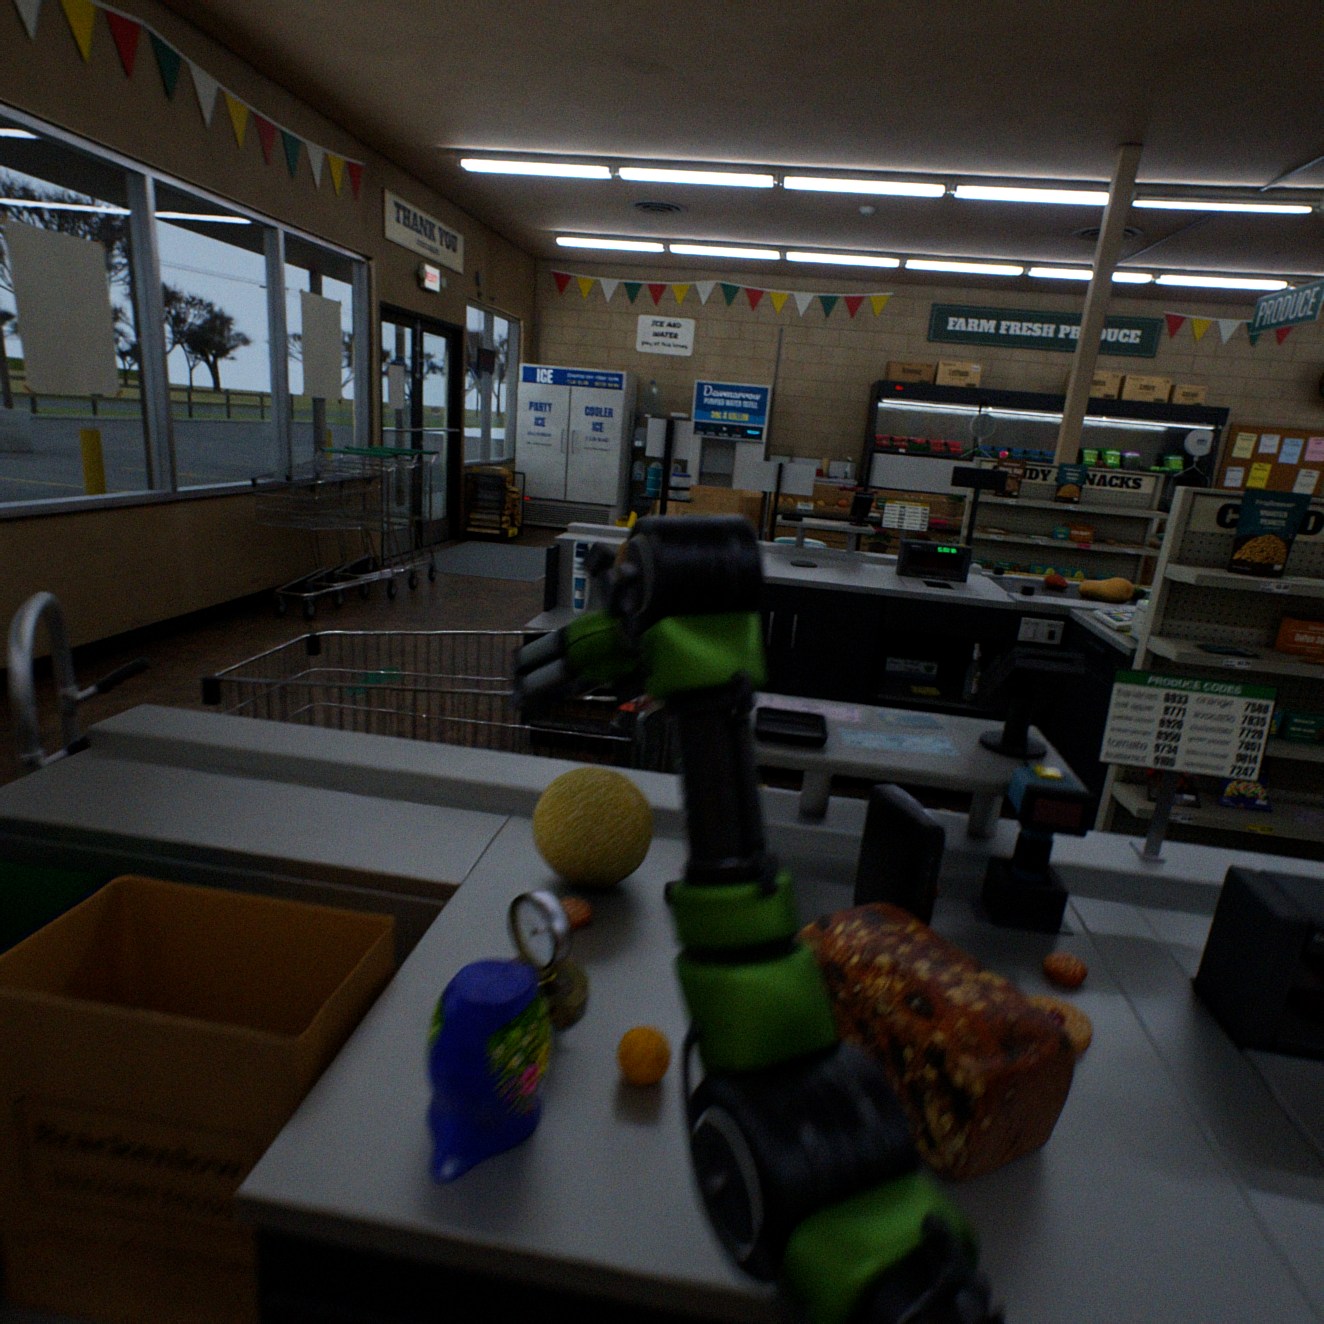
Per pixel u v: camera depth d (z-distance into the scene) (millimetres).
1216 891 1139
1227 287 8839
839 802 1283
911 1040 696
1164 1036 878
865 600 3387
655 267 10447
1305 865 1210
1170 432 10003
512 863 1101
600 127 5556
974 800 1209
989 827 1202
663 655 518
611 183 6872
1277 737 2515
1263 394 9890
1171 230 6858
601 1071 765
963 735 1239
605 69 4623
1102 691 2901
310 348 6164
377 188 6634
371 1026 795
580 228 8654
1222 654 2413
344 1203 620
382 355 7025
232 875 1088
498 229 9051
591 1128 703
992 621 3338
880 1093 463
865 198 6666
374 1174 645
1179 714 1136
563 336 10812
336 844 1109
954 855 1177
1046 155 5370
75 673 4186
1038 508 5347
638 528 535
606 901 1034
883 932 796
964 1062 662
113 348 4411
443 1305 624
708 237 8556
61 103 3865
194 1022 726
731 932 489
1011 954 996
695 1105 484
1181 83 4235
